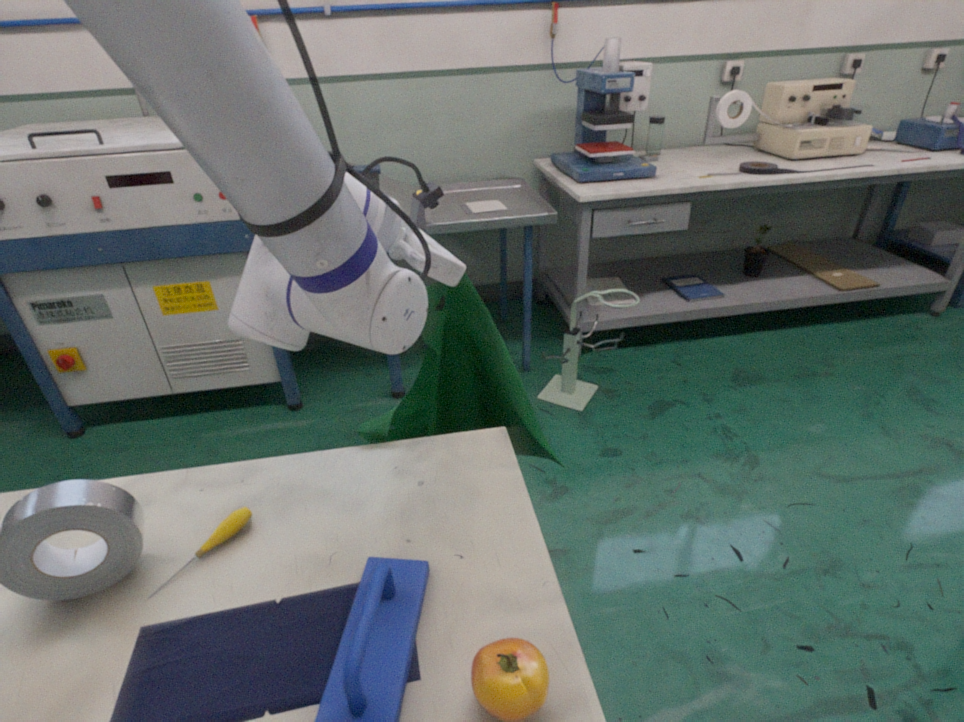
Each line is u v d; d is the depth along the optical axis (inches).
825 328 106.65
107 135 74.19
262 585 23.82
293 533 26.22
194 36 14.02
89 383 83.54
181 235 72.97
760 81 107.56
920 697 49.44
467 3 91.95
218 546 25.74
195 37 14.04
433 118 101.80
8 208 68.11
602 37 99.21
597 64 101.40
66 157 66.72
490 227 81.91
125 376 83.86
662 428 83.01
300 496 28.28
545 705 19.17
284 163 17.30
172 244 73.38
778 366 96.04
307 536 26.03
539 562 24.23
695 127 110.23
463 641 21.28
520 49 98.15
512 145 106.50
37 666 21.14
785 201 121.82
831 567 61.26
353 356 105.11
